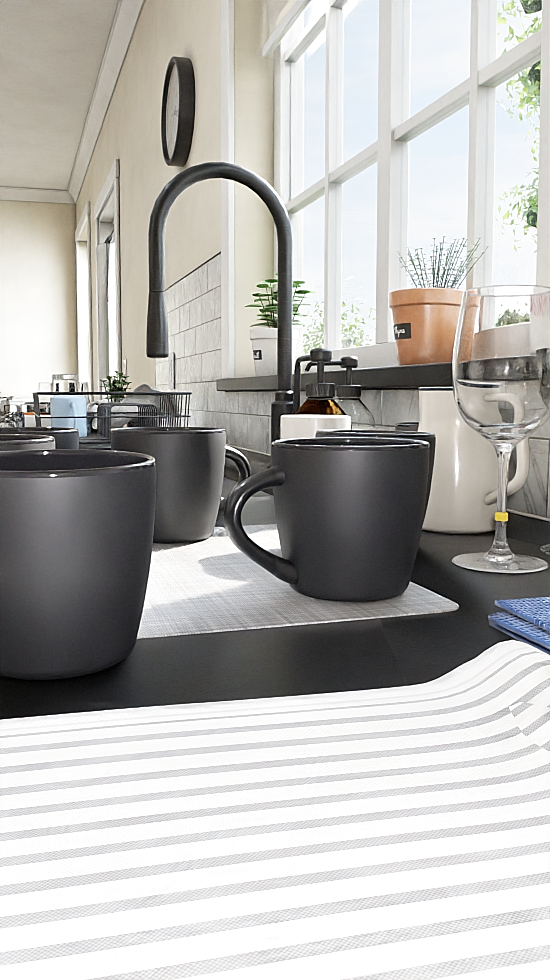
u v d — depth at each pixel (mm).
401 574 482
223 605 472
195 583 527
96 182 4799
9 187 6050
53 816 224
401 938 173
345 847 209
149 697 330
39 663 342
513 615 417
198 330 2262
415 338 1065
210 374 2142
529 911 182
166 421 2002
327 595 477
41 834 215
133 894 189
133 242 3437
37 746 264
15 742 266
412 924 178
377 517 461
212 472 666
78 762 254
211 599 486
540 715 277
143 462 356
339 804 232
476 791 239
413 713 294
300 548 478
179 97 2236
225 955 168
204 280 2173
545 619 398
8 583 330
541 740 265
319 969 163
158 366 2895
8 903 184
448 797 236
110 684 345
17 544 326
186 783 244
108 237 4438
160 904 185
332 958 167
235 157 1881
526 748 264
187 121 2262
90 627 345
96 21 3350
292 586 498
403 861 203
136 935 174
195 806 230
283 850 208
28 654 340
